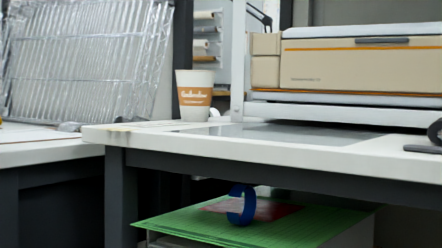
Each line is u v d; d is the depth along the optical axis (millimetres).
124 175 973
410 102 962
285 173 790
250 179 824
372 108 981
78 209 1148
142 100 1425
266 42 1109
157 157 927
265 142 775
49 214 1085
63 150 1007
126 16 1437
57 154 996
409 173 652
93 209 1184
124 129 924
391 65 968
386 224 1445
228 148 797
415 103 958
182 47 1327
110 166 981
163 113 1387
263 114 1108
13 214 961
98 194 1193
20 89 1713
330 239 911
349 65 1012
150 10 1256
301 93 1082
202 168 874
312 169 725
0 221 940
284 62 1087
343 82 1021
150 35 1296
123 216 978
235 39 1131
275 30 5327
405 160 653
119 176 970
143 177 1314
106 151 984
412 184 688
